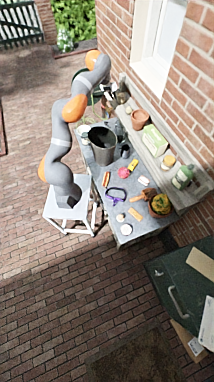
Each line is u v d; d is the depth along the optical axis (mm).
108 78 1166
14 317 1701
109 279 1838
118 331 1625
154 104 1188
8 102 3371
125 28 1208
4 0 3610
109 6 1315
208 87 750
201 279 949
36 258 1962
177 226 1490
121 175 1397
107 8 1354
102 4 1408
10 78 3783
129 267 1888
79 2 3883
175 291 1026
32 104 3319
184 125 976
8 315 1712
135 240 1836
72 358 1544
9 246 2036
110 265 1903
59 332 1634
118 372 1480
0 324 1678
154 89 1180
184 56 812
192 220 1232
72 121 1026
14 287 1827
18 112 3215
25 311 1723
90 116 3101
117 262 1916
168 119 1095
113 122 1794
